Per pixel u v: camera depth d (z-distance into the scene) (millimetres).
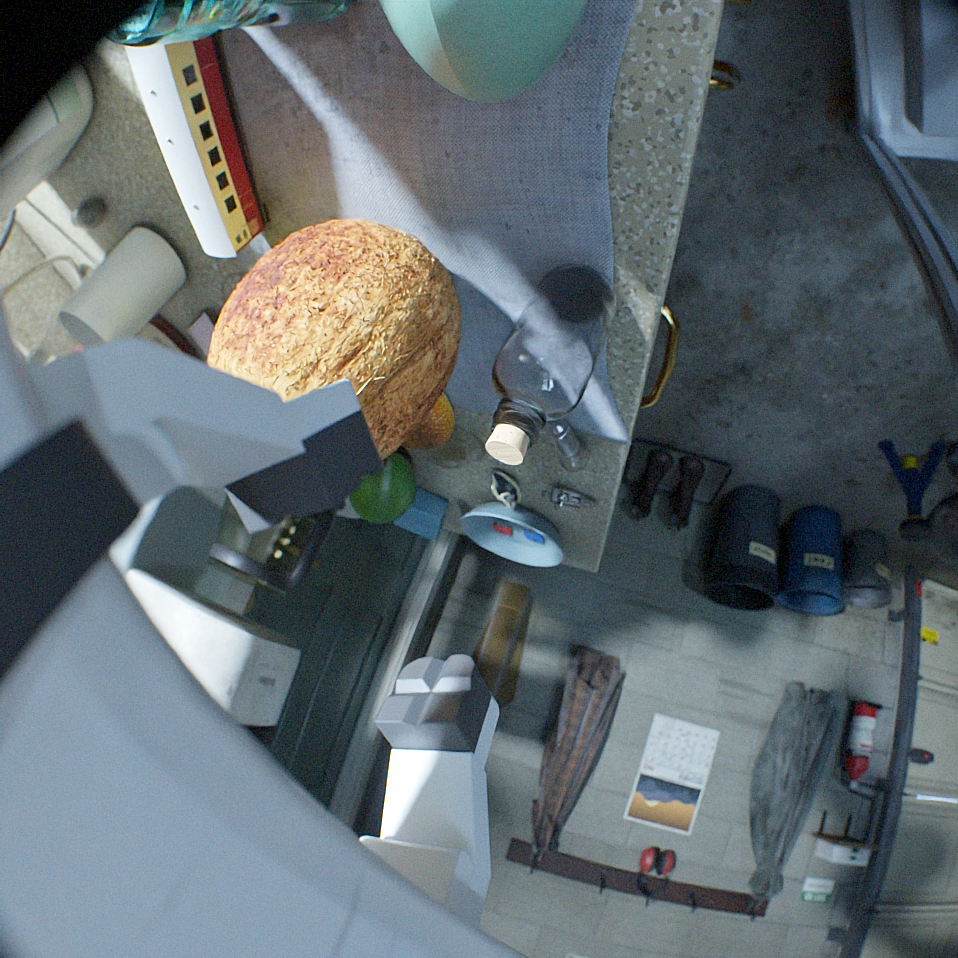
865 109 393
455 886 58
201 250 204
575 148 125
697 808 1529
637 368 230
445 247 185
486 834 72
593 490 372
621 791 1568
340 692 1257
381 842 65
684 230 861
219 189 132
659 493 2004
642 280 177
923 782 1483
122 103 94
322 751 1210
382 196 161
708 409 1408
